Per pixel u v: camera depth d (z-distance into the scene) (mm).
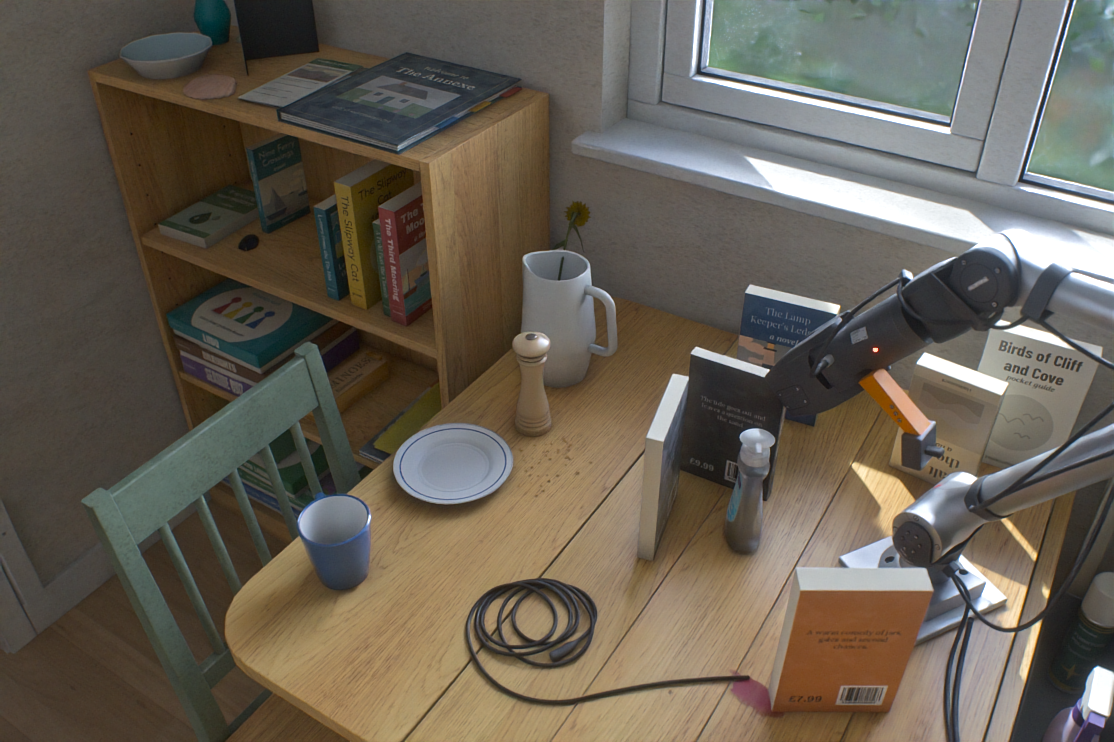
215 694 1899
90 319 1903
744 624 1121
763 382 1183
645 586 1168
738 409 1226
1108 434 882
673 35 1526
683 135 1572
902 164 1420
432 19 1644
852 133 1450
